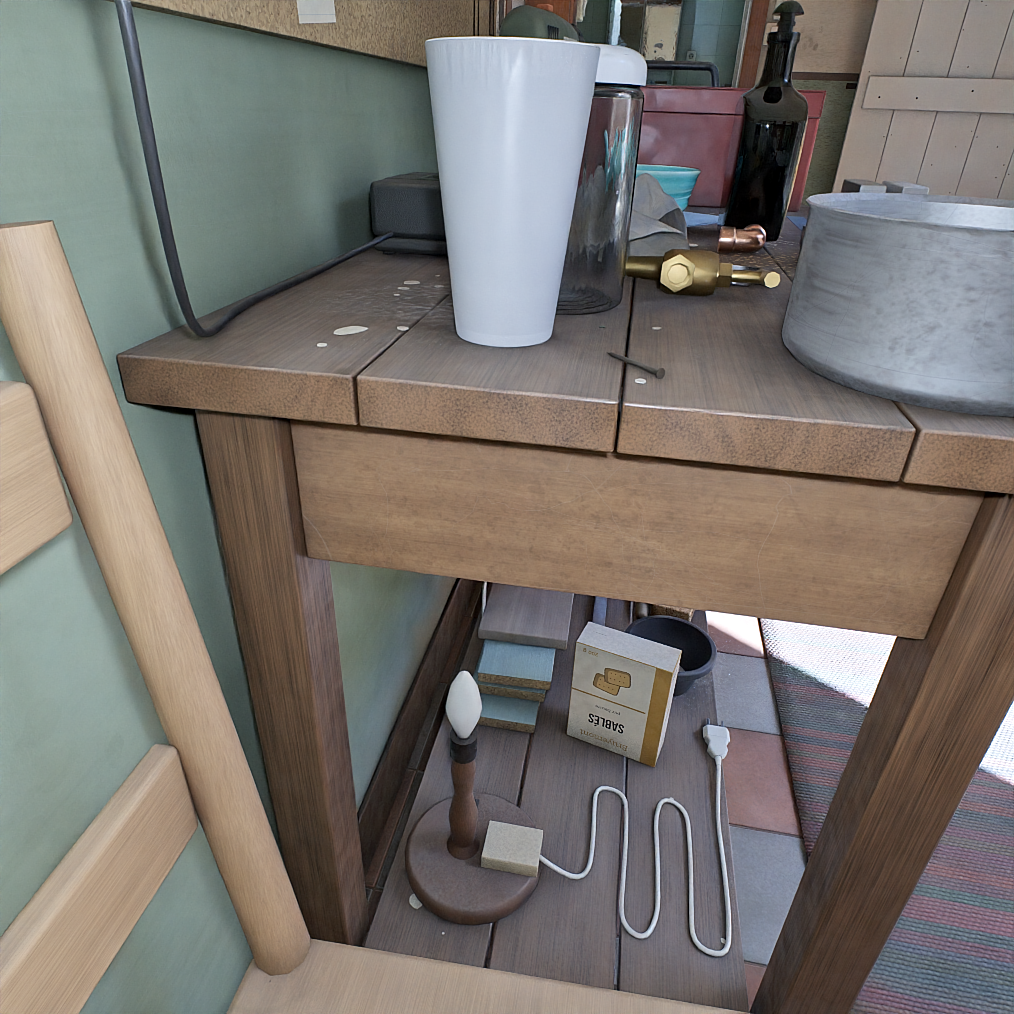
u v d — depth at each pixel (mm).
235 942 611
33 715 356
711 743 914
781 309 513
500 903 711
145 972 481
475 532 435
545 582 443
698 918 727
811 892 554
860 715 1249
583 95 348
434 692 1261
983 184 2576
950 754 432
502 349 403
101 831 296
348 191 662
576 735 927
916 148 2575
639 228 554
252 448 416
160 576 297
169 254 290
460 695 642
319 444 424
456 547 443
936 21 2396
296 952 424
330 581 516
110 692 412
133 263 389
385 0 657
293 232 565
